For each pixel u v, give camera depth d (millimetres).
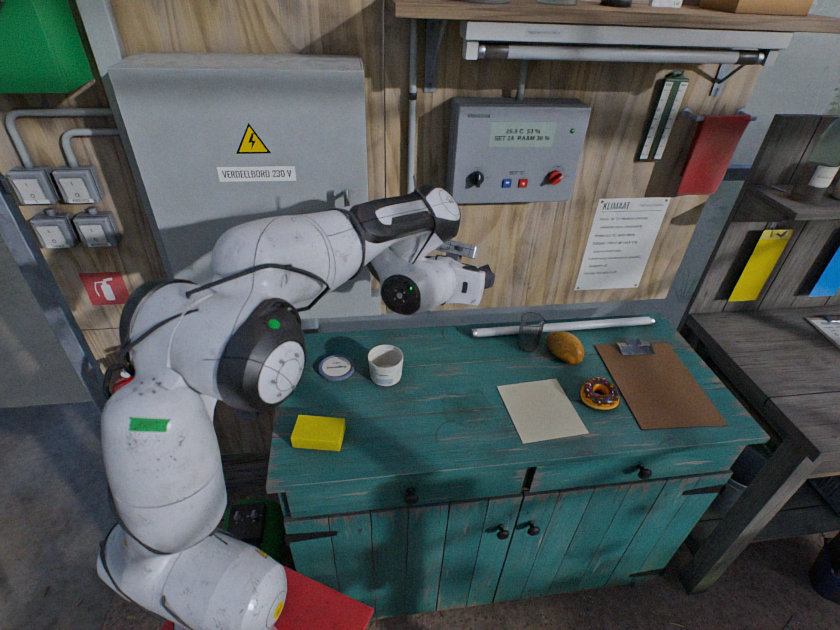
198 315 492
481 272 881
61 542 1784
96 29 893
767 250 1431
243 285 522
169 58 905
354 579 1350
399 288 774
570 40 872
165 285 536
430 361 1350
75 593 1648
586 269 1437
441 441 1132
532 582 1535
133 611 1611
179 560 590
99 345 1357
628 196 1306
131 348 506
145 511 490
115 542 596
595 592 1720
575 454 1118
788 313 1608
